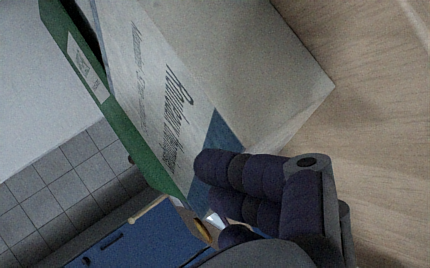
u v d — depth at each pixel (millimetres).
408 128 268
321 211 167
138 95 468
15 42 1003
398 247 356
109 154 2913
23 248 2794
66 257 2472
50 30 871
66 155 2857
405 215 322
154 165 735
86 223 2875
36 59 1011
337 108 318
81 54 717
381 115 282
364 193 353
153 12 303
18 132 1001
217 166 223
